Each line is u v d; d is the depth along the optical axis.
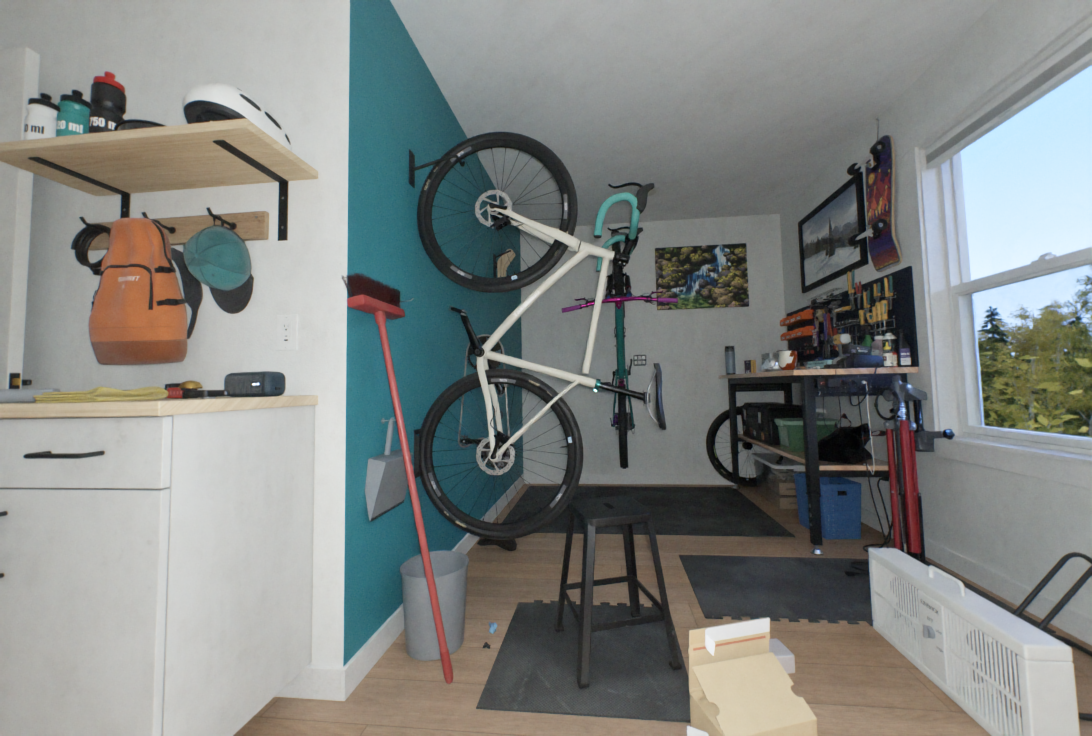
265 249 1.383
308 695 1.266
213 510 0.978
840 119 2.504
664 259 3.956
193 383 1.118
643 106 2.350
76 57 1.509
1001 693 1.100
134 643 0.854
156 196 1.439
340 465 1.311
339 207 1.362
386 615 1.525
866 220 2.624
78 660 0.865
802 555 2.230
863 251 2.622
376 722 1.172
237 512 1.041
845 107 2.394
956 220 2.106
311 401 1.298
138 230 1.267
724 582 1.936
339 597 1.287
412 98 1.854
